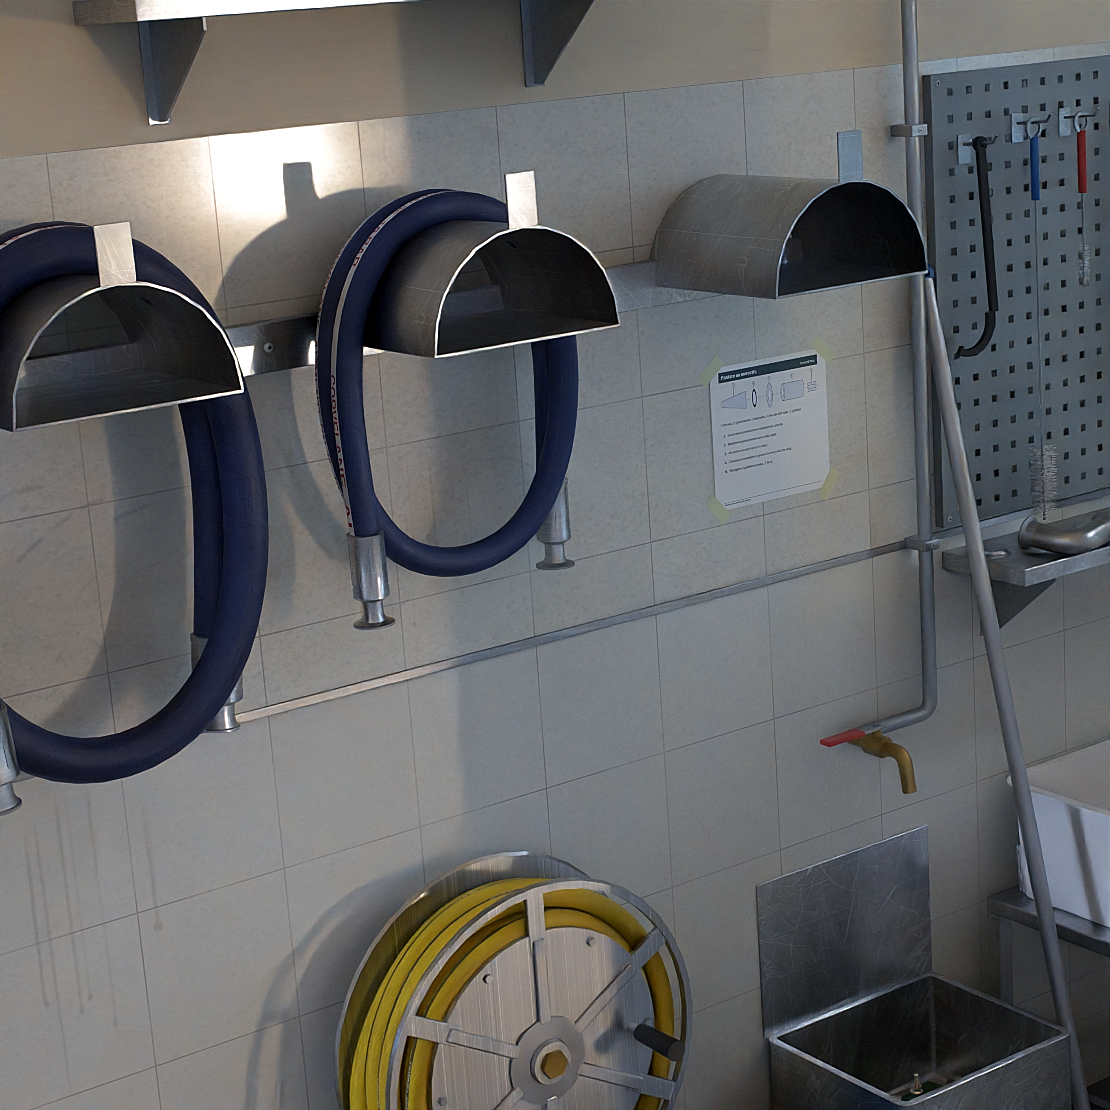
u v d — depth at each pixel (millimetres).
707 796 3276
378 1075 2861
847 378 3308
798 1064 3356
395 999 2867
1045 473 3551
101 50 2581
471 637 2998
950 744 3548
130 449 2677
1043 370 3513
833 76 3204
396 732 2952
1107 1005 3867
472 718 3018
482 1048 2878
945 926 3606
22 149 2546
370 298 2683
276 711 2839
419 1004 2814
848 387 3312
